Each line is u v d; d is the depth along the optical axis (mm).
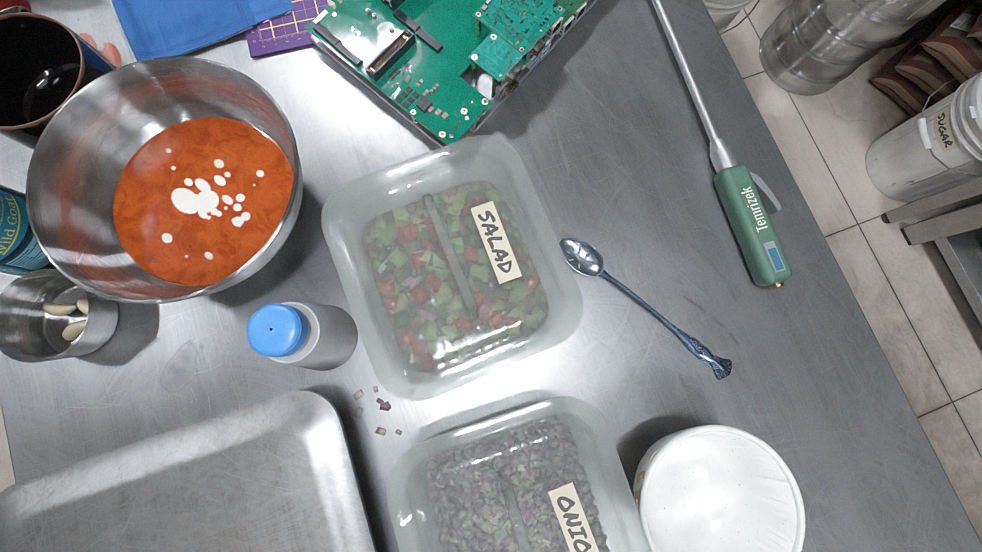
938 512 402
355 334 402
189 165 401
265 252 345
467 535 345
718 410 410
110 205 389
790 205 450
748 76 1477
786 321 428
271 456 323
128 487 315
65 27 380
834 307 432
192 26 453
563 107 459
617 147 453
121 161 395
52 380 392
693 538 367
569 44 473
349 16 442
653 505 374
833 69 1341
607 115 460
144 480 317
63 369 394
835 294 435
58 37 406
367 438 394
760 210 420
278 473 321
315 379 401
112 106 373
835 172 1426
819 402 415
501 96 439
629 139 456
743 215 420
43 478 317
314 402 334
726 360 418
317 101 450
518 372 409
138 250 385
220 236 390
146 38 444
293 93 450
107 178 389
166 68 367
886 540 396
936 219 1287
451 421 399
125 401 391
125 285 357
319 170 437
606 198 443
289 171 403
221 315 408
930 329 1345
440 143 440
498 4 421
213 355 401
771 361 420
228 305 410
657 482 381
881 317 1346
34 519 309
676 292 429
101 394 392
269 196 399
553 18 421
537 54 424
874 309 1350
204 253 387
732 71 475
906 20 1144
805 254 441
